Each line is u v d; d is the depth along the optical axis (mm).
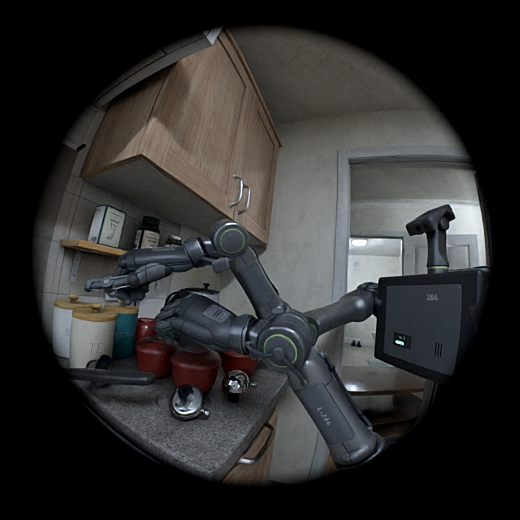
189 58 520
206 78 618
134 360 523
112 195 654
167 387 416
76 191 540
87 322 385
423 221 552
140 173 516
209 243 376
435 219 532
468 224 2151
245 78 855
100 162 500
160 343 454
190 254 370
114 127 519
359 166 1223
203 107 622
